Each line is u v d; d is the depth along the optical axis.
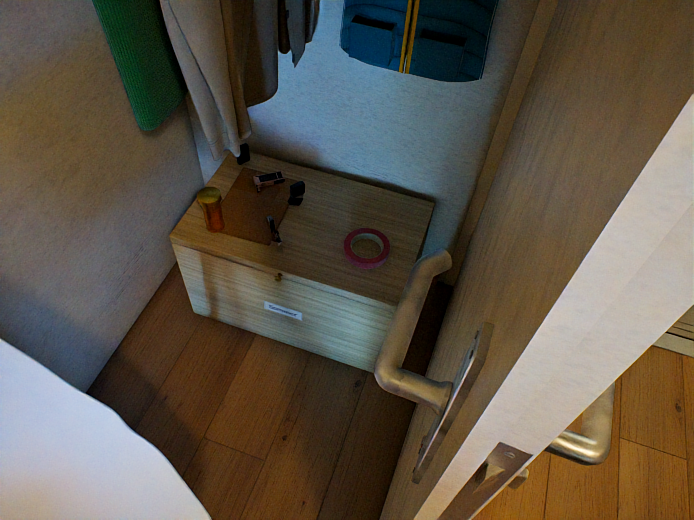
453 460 0.299
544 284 0.202
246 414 1.442
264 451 1.385
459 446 0.289
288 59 1.297
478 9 1.010
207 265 1.387
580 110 0.259
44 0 0.960
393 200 1.454
